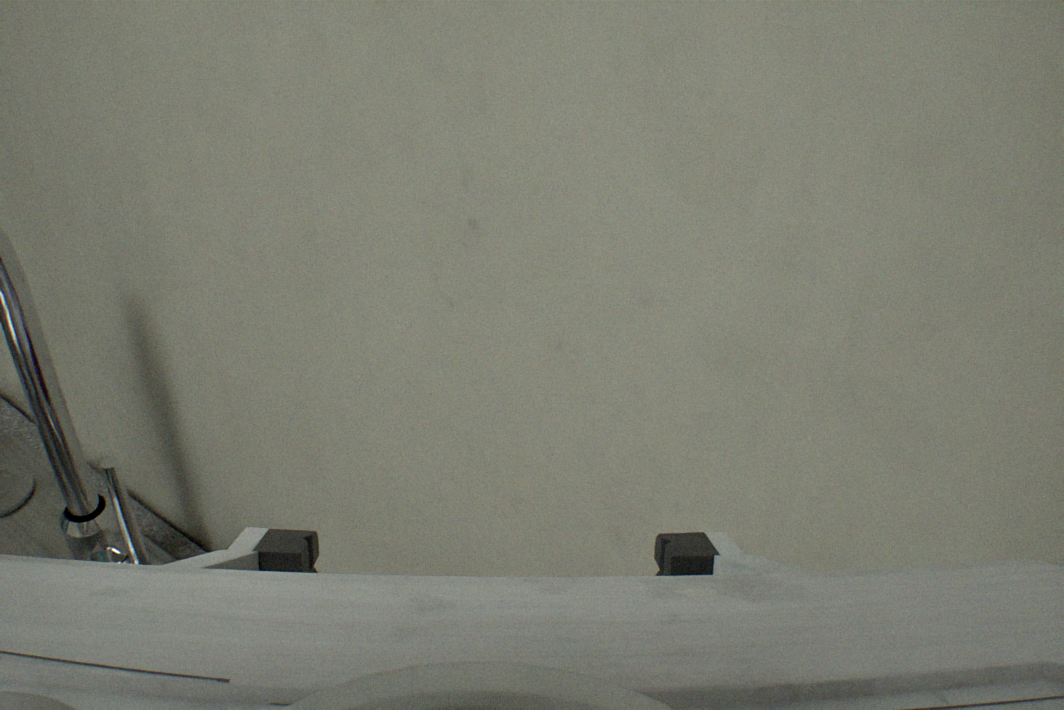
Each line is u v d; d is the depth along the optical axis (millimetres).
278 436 535
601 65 297
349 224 408
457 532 470
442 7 323
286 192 425
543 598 123
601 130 309
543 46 307
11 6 509
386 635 110
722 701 98
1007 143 232
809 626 114
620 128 304
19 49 525
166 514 710
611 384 360
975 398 271
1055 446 261
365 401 464
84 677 95
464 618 116
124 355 619
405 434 457
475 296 382
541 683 73
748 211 291
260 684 96
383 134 370
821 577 130
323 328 457
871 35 241
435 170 362
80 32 473
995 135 233
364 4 344
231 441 576
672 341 333
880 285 275
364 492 506
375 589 125
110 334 618
